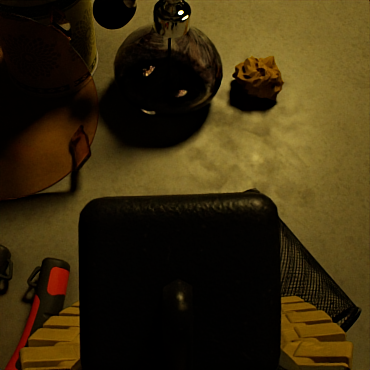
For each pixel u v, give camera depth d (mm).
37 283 307
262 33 442
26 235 329
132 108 394
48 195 348
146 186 349
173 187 347
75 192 349
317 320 105
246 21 453
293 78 406
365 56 419
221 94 399
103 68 423
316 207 329
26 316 292
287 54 424
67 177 357
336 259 303
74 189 350
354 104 385
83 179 355
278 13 459
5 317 292
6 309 296
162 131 379
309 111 383
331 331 93
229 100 394
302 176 346
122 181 353
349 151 357
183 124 382
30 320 273
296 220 324
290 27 446
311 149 360
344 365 71
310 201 333
